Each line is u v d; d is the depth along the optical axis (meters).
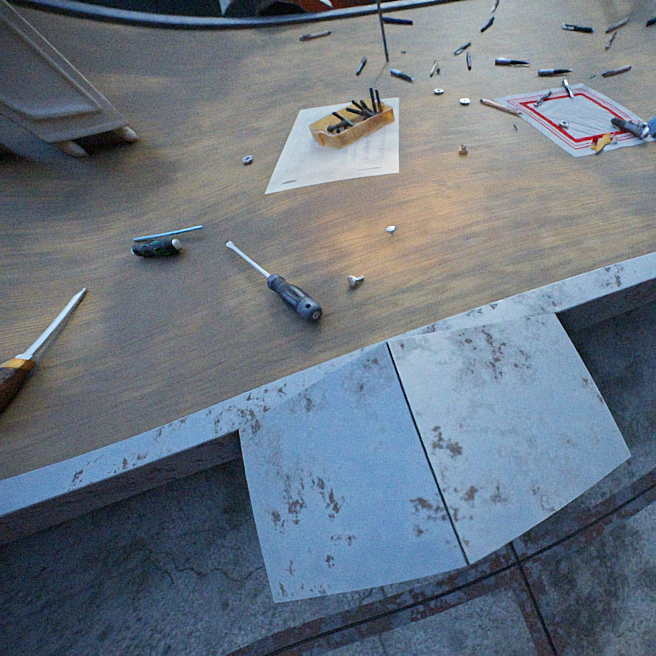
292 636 0.627
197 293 0.419
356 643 0.622
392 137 0.573
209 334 0.387
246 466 0.298
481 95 0.665
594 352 0.926
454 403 0.257
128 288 0.431
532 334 0.333
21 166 0.565
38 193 0.533
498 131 0.580
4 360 0.377
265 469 0.286
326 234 0.454
